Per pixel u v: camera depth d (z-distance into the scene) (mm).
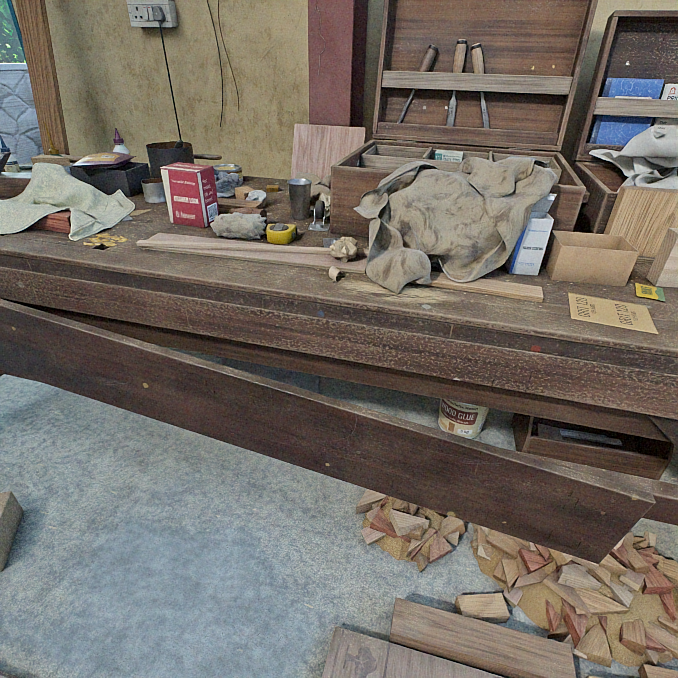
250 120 1810
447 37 1325
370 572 1246
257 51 1668
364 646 1058
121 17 1735
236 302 925
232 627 1119
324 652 1077
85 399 1837
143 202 1364
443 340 838
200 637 1098
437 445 892
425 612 1089
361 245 1094
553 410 937
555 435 1624
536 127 1346
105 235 1107
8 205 1141
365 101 1658
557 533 931
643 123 1295
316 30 1400
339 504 1434
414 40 1351
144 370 1015
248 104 1778
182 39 1717
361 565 1263
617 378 783
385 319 849
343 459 991
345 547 1308
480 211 886
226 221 1086
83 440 1644
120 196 1401
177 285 944
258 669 1044
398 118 1442
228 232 1097
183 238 1082
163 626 1118
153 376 1017
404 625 1063
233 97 1780
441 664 1030
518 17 1261
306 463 1033
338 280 921
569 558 1161
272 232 1073
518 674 1004
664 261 905
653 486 858
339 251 956
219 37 1678
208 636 1101
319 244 1093
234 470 1541
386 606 1170
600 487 836
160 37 1735
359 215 1117
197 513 1394
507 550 1246
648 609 1129
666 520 867
